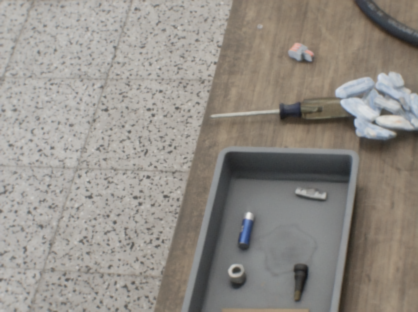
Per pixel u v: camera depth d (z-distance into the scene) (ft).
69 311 8.352
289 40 5.578
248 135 5.244
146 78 9.711
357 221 4.825
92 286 8.454
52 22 10.396
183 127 9.277
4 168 9.372
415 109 5.069
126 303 8.300
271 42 5.593
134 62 9.862
